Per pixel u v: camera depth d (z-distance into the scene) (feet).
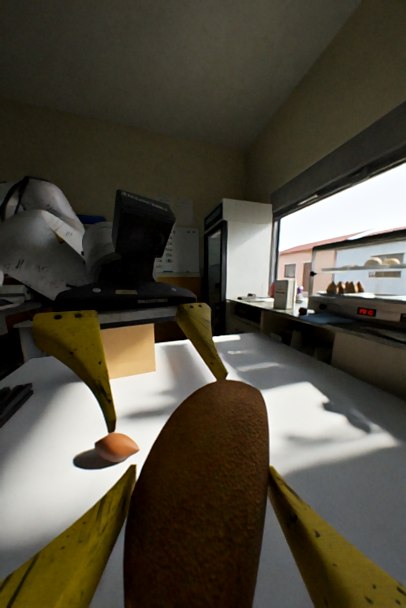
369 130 3.424
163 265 7.231
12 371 2.295
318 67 4.307
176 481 0.229
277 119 5.676
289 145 5.266
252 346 3.062
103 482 1.032
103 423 1.452
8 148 5.412
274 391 1.848
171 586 0.176
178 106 5.507
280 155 5.628
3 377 2.157
